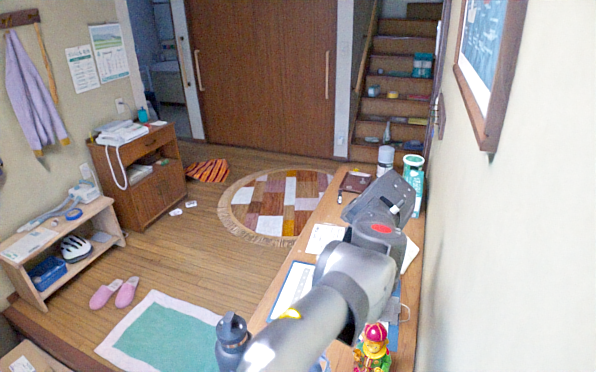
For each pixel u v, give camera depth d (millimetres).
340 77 3211
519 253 209
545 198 181
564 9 172
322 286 263
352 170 1500
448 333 396
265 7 3174
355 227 379
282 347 185
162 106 6023
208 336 1706
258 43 3374
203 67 3791
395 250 347
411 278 897
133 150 2336
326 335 218
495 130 305
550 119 187
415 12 4231
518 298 196
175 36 3673
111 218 2283
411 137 3503
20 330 1751
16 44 1633
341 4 2898
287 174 3381
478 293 295
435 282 613
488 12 387
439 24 1595
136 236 2519
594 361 99
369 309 276
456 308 380
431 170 1227
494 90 289
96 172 2421
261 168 3535
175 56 6010
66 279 1959
